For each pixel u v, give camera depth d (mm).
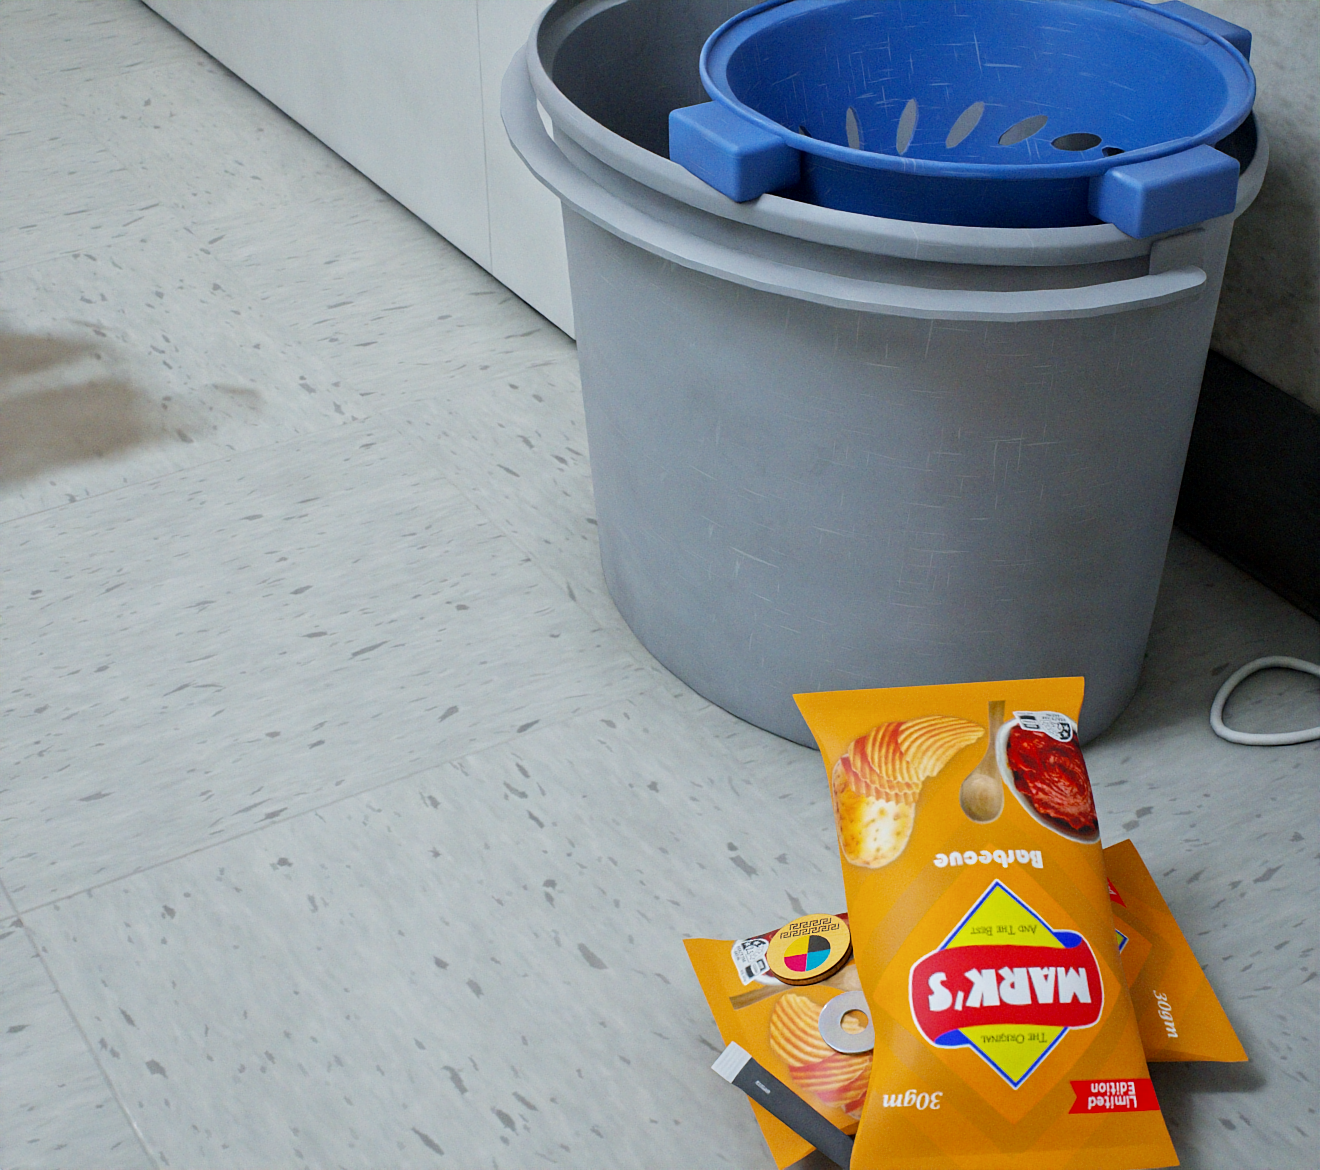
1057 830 789
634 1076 834
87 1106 822
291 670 1055
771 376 895
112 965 886
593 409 1035
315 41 1536
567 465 1211
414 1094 827
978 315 815
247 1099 825
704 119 855
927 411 872
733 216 854
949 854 774
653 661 1058
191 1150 804
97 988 875
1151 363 876
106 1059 842
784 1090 778
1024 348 850
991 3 987
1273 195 1031
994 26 989
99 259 1442
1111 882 867
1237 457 1102
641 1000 868
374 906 915
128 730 1017
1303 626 1073
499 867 935
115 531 1162
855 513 911
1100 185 818
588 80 1067
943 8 989
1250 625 1075
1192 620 1079
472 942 897
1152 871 926
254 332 1350
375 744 1007
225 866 937
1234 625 1075
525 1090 828
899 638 941
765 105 951
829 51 979
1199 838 943
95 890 925
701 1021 857
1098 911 784
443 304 1377
